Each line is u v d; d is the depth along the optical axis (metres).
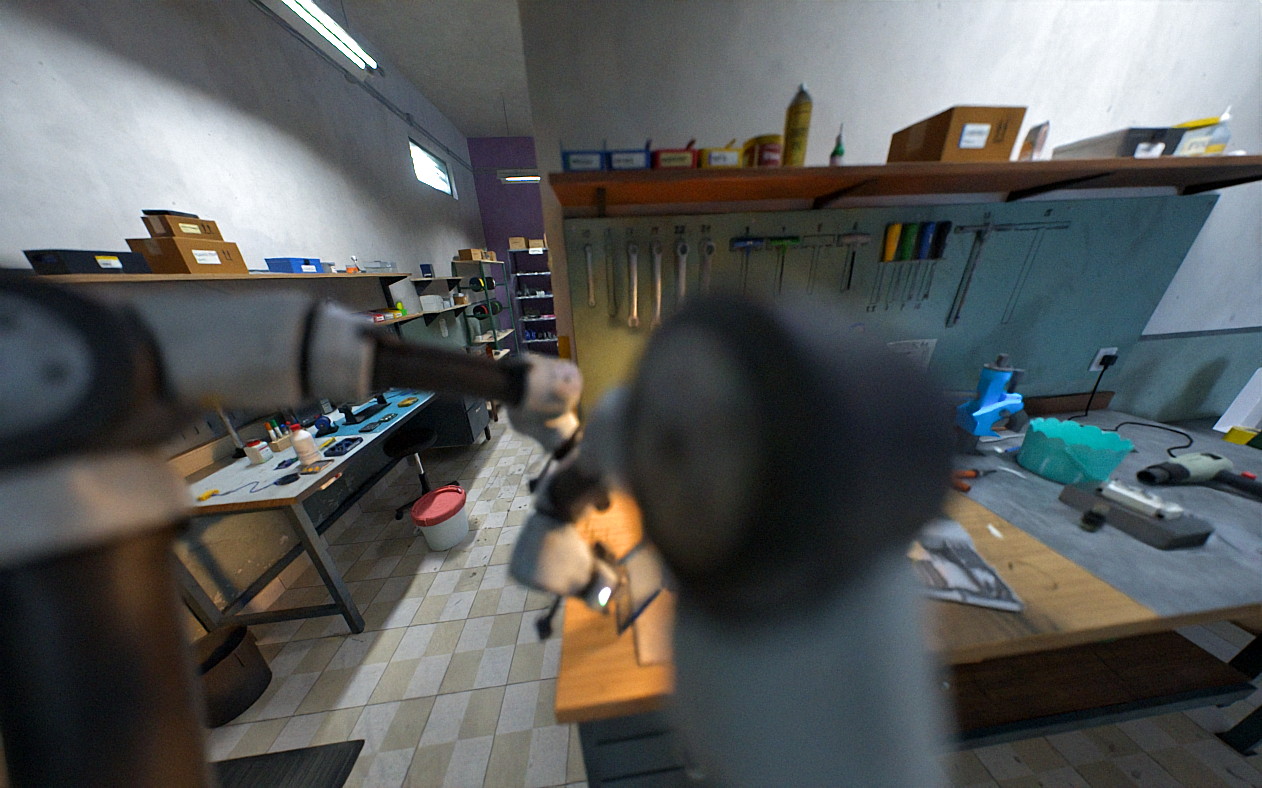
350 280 2.345
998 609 0.589
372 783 1.058
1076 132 0.929
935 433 0.090
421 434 2.157
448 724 1.190
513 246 4.886
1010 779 1.002
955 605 0.599
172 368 0.203
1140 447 1.039
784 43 0.787
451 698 1.263
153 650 0.207
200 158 1.498
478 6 2.417
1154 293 1.132
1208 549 0.683
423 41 2.742
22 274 0.168
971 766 1.031
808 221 0.927
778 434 0.071
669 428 0.110
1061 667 1.074
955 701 1.005
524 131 4.546
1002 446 1.081
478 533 2.073
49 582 0.178
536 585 0.357
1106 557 0.677
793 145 0.770
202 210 1.493
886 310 1.054
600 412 0.203
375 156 2.697
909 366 0.095
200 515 1.203
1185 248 1.080
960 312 1.062
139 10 1.324
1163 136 0.774
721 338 0.089
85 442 0.179
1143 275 1.101
